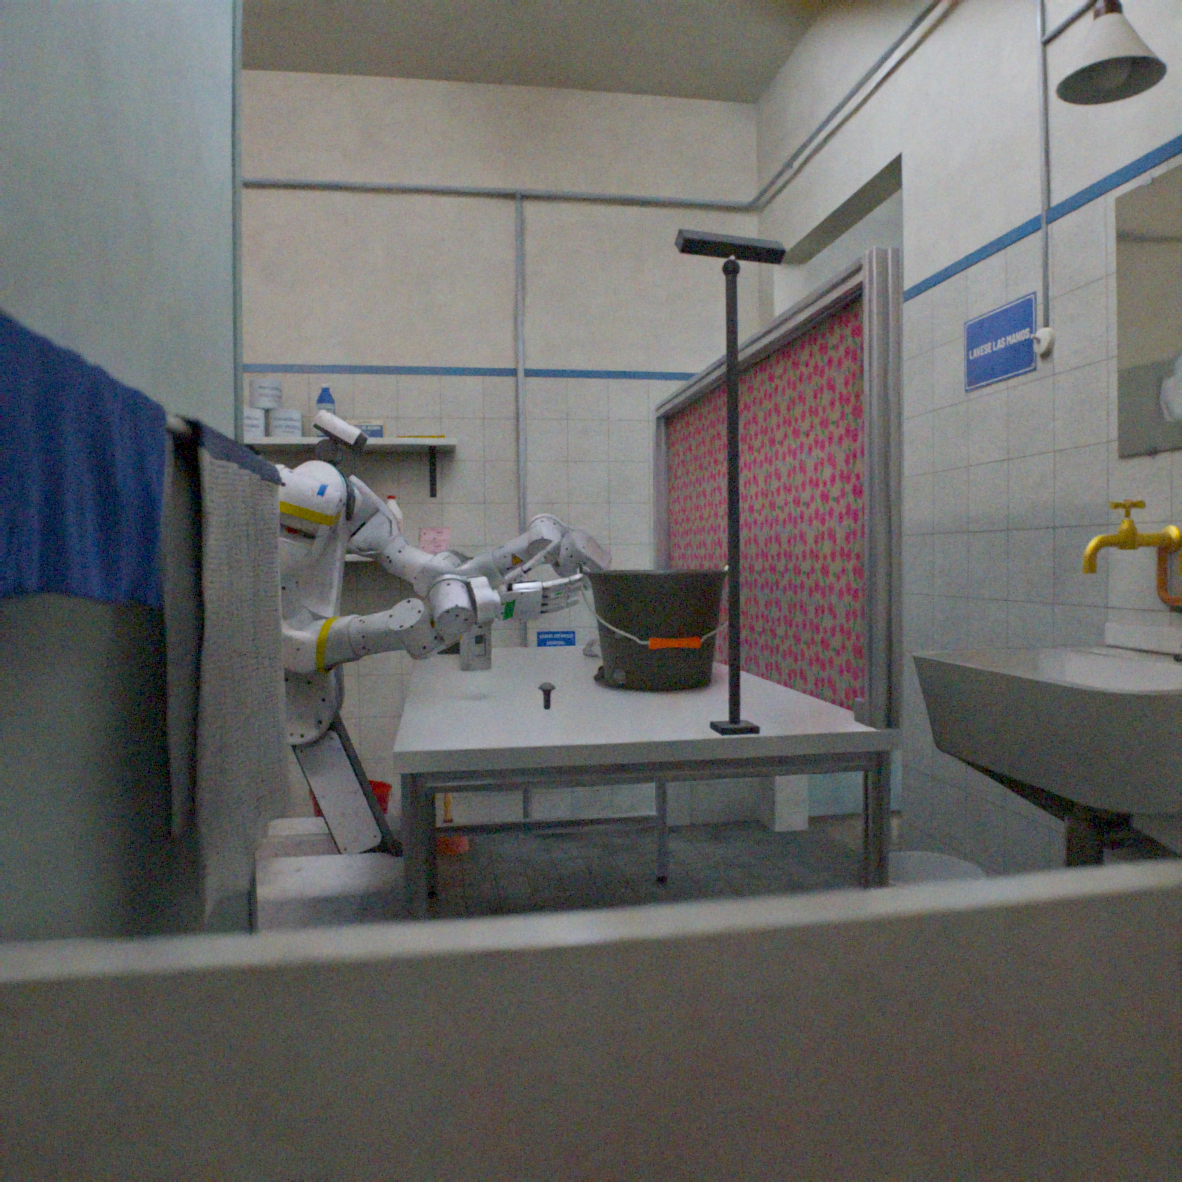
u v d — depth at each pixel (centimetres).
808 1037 34.1
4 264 62.9
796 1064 34.1
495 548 213.5
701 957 33.5
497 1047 32.2
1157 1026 36.7
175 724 85.6
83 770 76.6
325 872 181.1
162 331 101.5
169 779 101.7
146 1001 30.3
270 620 119.0
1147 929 36.6
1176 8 143.5
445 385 321.7
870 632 139.1
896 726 137.7
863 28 6.5
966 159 205.1
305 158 311.8
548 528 208.1
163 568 84.2
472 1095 32.1
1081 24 165.8
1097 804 114.4
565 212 327.3
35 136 67.7
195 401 115.9
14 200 64.4
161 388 101.1
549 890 275.2
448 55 302.1
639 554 335.3
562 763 129.8
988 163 196.9
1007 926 35.5
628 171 330.6
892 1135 34.7
